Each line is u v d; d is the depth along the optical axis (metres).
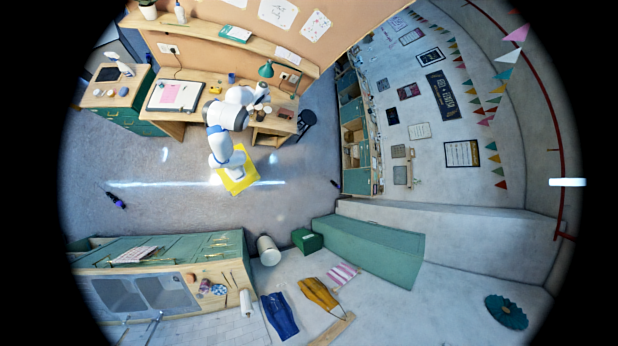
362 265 1.185
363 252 1.198
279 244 1.717
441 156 1.248
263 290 0.786
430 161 1.429
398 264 0.820
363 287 0.865
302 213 2.032
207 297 0.368
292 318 0.496
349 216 2.249
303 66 0.595
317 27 0.325
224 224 1.172
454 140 1.013
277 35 0.353
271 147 1.643
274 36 0.356
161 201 0.578
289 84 0.910
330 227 1.715
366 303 0.651
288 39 0.401
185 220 0.796
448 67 0.673
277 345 0.278
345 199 2.561
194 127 0.837
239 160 0.553
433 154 1.368
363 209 1.979
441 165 1.264
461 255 0.592
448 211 0.888
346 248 1.430
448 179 1.170
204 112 0.229
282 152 1.770
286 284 0.936
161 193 0.582
